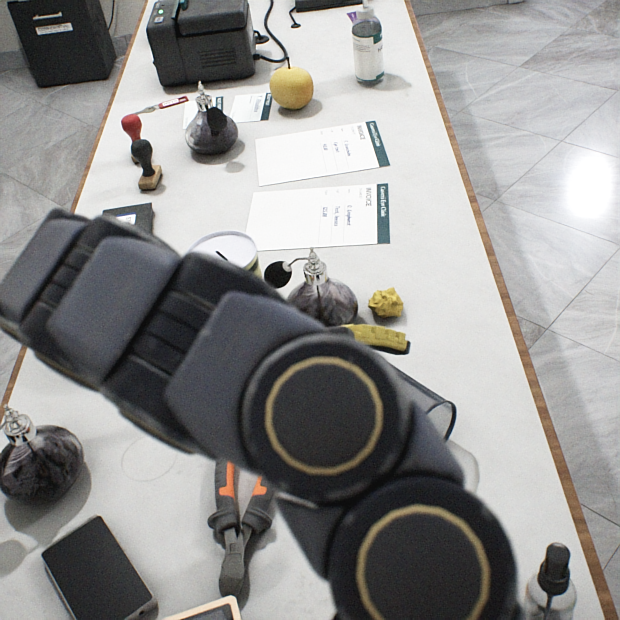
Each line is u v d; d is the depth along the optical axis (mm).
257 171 1239
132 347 272
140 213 1161
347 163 1221
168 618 652
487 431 801
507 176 2738
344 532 233
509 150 2862
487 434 799
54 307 301
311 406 243
